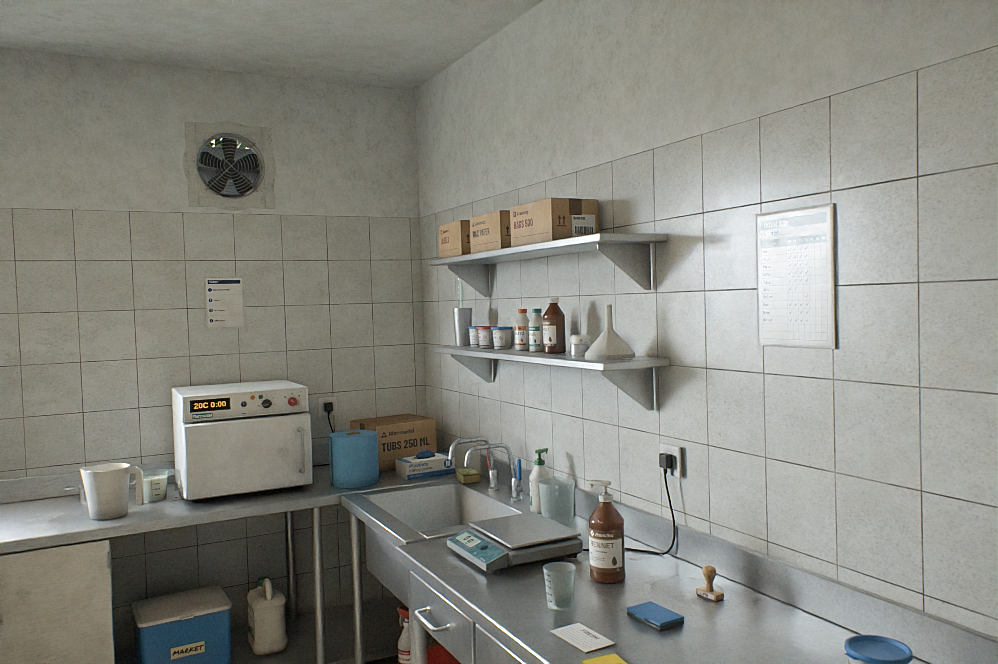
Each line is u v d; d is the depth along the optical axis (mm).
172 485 3323
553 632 1728
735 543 2030
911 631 1578
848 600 1706
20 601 2616
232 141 3505
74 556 2681
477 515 3038
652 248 2274
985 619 1470
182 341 3394
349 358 3717
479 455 3370
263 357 3544
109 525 2733
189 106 3390
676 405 2210
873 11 1617
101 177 3248
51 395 3185
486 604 1904
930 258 1529
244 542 3524
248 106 3496
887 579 1645
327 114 3650
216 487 2995
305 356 3626
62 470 3208
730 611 1822
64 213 3193
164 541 3380
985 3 1421
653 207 2262
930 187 1524
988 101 1422
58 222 3185
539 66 2789
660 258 2244
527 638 1707
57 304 3188
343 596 3727
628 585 2002
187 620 2965
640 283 2261
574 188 2623
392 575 2743
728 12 1972
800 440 1828
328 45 3151
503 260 2941
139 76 3304
